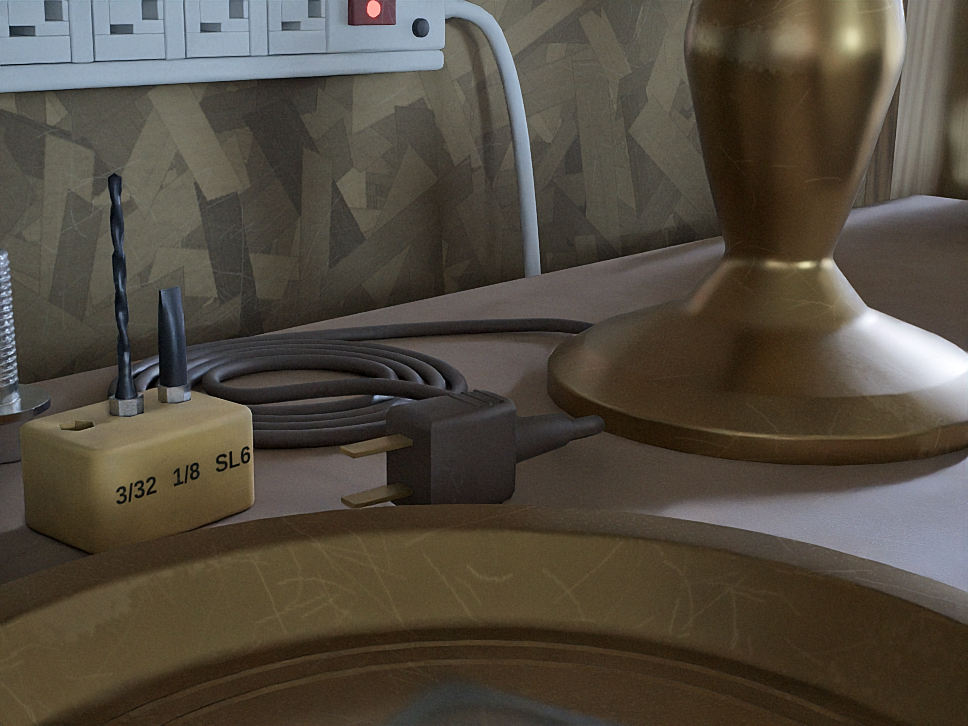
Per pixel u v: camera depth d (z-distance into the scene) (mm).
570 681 266
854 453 393
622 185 774
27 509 336
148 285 558
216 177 572
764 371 410
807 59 402
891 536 344
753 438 394
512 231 713
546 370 483
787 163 417
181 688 261
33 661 251
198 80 522
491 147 690
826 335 425
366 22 571
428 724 250
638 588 288
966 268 669
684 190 818
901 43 416
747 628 278
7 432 381
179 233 564
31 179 512
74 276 533
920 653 258
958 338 536
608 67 745
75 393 448
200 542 285
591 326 488
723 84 416
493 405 351
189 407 348
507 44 656
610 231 774
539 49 702
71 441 322
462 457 345
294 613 283
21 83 470
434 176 665
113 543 321
